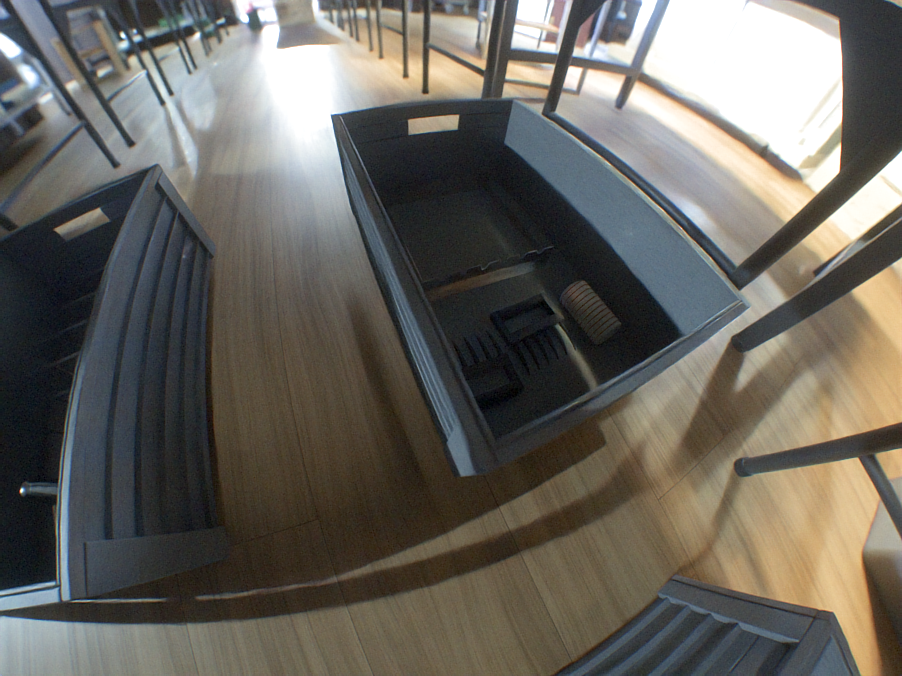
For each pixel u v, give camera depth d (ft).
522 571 1.006
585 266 1.717
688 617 0.717
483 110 1.723
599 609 0.917
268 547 0.973
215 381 1.318
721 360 1.597
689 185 2.861
